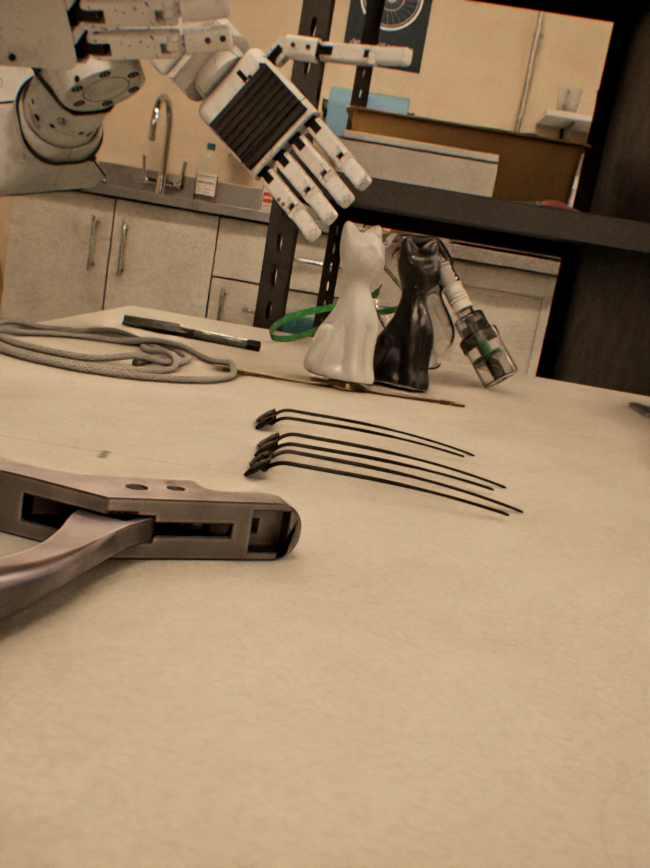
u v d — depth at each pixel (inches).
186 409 20.66
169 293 119.12
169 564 11.28
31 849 6.00
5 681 7.98
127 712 7.81
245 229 116.87
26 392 19.58
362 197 43.69
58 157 40.10
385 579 12.05
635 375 52.84
